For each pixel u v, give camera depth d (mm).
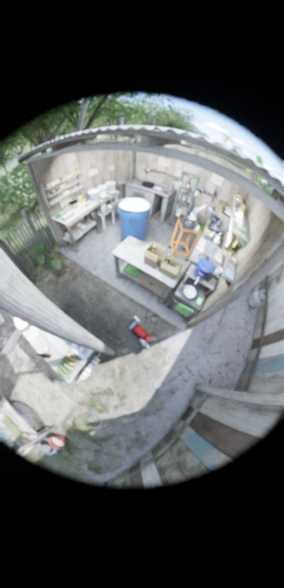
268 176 277
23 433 924
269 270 747
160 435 1475
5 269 158
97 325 2367
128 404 1778
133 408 1746
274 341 1498
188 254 2885
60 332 384
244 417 632
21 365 1904
